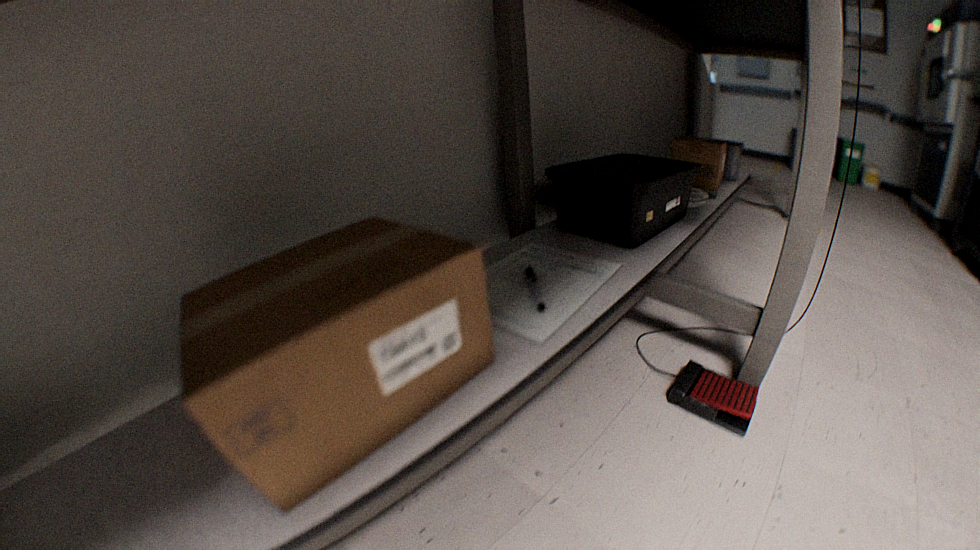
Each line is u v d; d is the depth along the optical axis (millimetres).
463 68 681
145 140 317
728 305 528
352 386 273
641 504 405
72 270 268
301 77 465
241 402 198
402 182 677
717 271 983
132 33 235
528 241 775
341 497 262
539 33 792
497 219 906
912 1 1134
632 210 642
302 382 235
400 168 663
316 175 547
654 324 780
